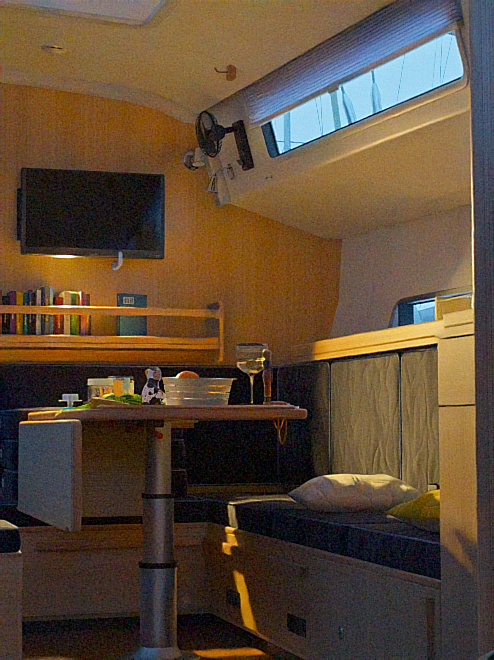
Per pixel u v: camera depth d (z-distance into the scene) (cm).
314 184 489.2
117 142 541.5
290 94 469.1
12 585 358.0
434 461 410.0
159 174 535.7
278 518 414.3
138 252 531.2
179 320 543.8
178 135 548.8
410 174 444.5
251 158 515.7
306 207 523.5
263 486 549.1
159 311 522.6
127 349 527.4
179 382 378.9
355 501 394.0
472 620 283.3
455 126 388.4
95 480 434.3
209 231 549.8
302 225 552.8
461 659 287.9
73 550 470.2
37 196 521.5
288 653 407.8
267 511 426.5
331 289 562.9
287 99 471.4
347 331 546.9
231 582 454.1
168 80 518.2
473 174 85.9
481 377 84.4
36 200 521.2
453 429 293.4
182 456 489.8
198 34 457.2
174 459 488.3
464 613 286.9
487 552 83.2
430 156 420.8
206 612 483.4
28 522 468.4
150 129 545.7
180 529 481.3
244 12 428.6
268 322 554.3
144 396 373.2
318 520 381.1
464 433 288.2
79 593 469.8
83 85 532.0
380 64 404.4
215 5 425.2
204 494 514.3
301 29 429.4
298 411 380.2
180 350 535.9
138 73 515.2
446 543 295.8
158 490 414.6
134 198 532.1
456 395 292.2
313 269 561.2
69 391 521.4
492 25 83.9
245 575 438.8
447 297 442.8
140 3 424.4
